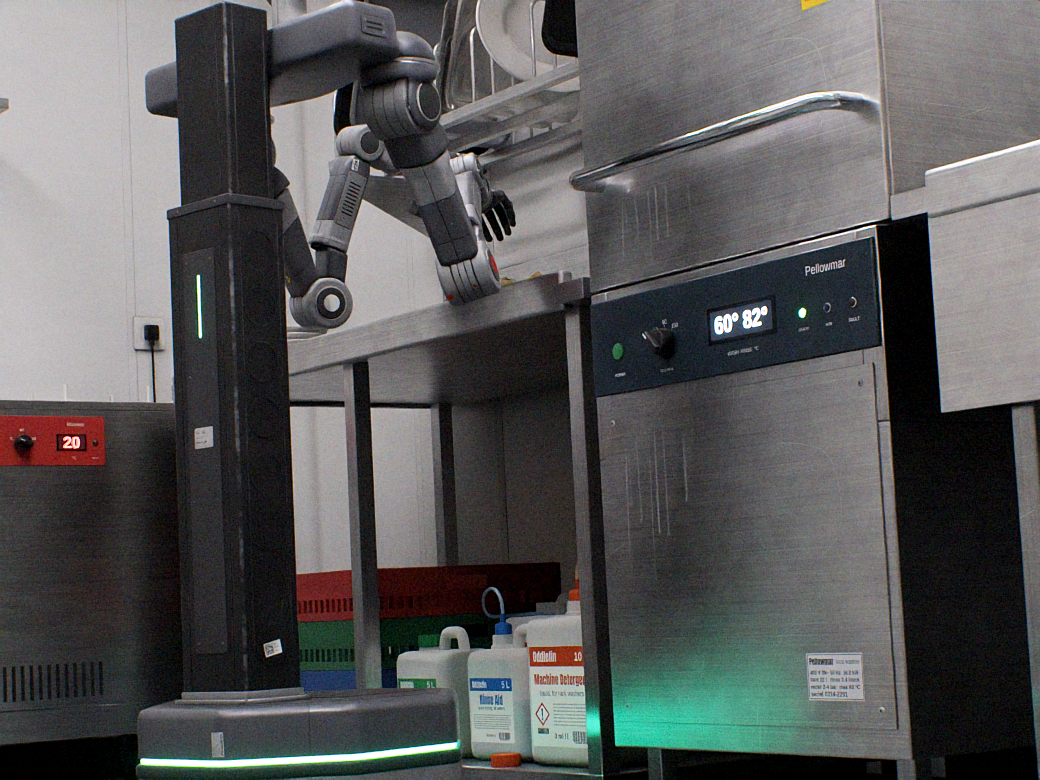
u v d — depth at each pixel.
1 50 5.157
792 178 2.923
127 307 5.279
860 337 2.784
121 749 5.037
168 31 5.431
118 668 4.584
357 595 3.963
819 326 2.850
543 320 3.554
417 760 3.132
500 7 4.175
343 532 5.417
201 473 3.220
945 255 2.680
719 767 3.462
